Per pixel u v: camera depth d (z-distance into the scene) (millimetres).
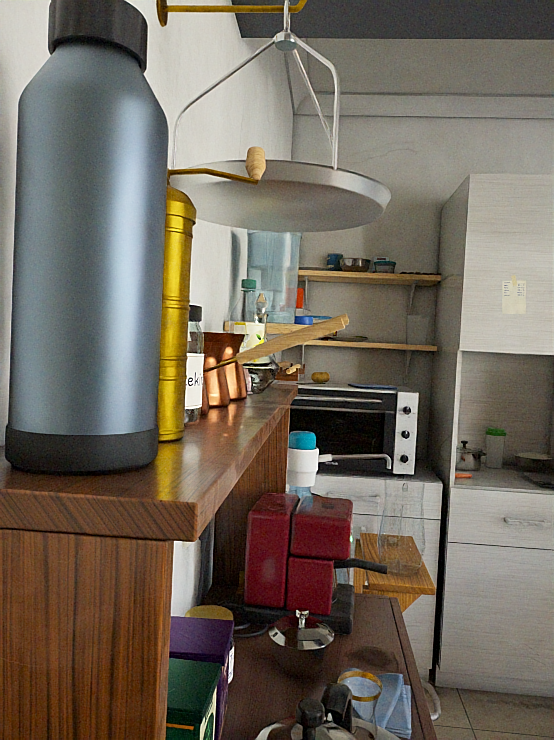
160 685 289
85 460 321
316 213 732
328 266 2832
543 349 2269
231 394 810
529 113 2783
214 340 808
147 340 345
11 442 330
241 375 830
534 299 2265
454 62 2455
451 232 2561
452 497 2316
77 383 319
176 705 621
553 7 1154
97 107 315
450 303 2502
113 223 322
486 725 2174
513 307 2272
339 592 1154
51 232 316
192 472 349
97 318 321
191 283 972
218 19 1074
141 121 330
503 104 2769
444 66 2493
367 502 2374
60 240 316
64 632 290
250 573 1066
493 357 2828
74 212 315
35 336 320
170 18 779
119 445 331
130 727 289
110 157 319
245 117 1438
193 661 708
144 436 346
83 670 290
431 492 2351
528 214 2257
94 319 320
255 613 1067
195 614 876
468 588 2322
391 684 875
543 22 1207
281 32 711
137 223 332
